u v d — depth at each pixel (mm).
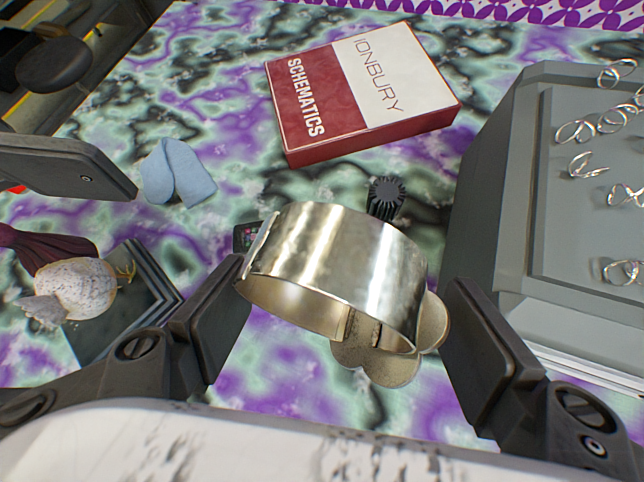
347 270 60
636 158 184
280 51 523
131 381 51
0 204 462
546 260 166
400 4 508
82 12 1670
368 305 58
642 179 177
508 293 168
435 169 373
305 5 572
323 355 300
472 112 403
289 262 62
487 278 191
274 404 288
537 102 223
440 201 354
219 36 571
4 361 349
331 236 64
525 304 160
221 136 454
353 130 367
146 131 485
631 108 199
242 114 468
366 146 394
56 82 993
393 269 64
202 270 361
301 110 395
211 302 72
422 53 408
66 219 429
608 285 156
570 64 223
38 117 1809
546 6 433
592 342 151
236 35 564
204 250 373
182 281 359
